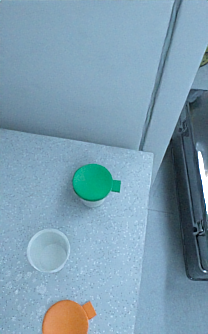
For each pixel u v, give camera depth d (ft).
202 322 3.816
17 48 1.388
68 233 1.297
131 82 1.438
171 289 4.013
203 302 3.937
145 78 1.400
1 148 1.520
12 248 1.260
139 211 1.354
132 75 1.399
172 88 1.431
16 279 1.196
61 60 1.401
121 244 1.275
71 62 1.400
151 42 1.228
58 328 1.101
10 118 1.895
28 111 1.795
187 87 1.408
